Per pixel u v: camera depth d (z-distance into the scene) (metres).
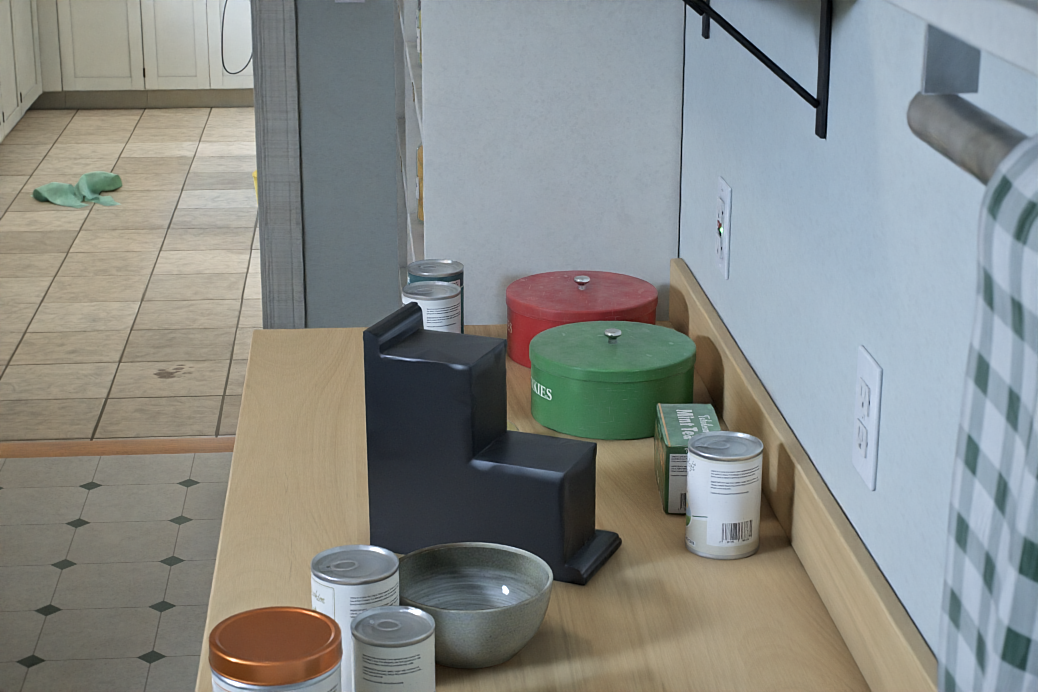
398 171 4.603
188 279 6.355
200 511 4.466
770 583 1.898
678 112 2.698
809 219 1.959
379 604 1.646
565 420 2.291
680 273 2.645
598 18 2.650
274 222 4.653
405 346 1.923
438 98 2.664
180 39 9.063
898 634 1.592
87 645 3.811
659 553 1.967
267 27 4.516
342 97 4.590
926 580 1.577
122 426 5.015
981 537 0.726
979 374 0.723
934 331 1.540
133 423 5.037
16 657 3.760
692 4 2.481
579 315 2.480
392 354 1.901
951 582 0.764
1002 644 0.665
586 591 1.879
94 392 5.268
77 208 7.292
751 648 1.764
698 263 2.607
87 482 4.636
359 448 2.252
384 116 4.612
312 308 4.736
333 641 1.471
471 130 2.681
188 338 5.738
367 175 4.650
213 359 5.548
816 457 1.951
